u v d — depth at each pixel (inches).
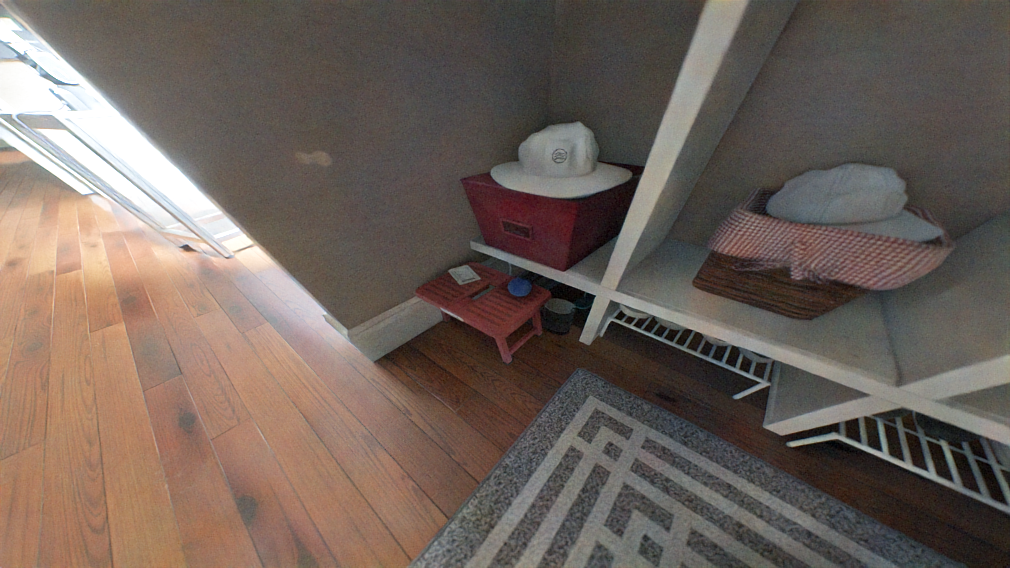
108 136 80.29
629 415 25.72
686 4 19.94
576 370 30.03
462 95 22.52
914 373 16.11
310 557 18.26
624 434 24.31
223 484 21.76
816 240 16.57
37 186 97.82
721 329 20.49
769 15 14.27
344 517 19.97
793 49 18.53
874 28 16.34
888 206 16.16
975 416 14.73
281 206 17.65
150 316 38.67
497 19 21.23
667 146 14.71
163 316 38.63
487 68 22.83
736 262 20.46
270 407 27.12
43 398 28.22
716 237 20.30
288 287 44.17
